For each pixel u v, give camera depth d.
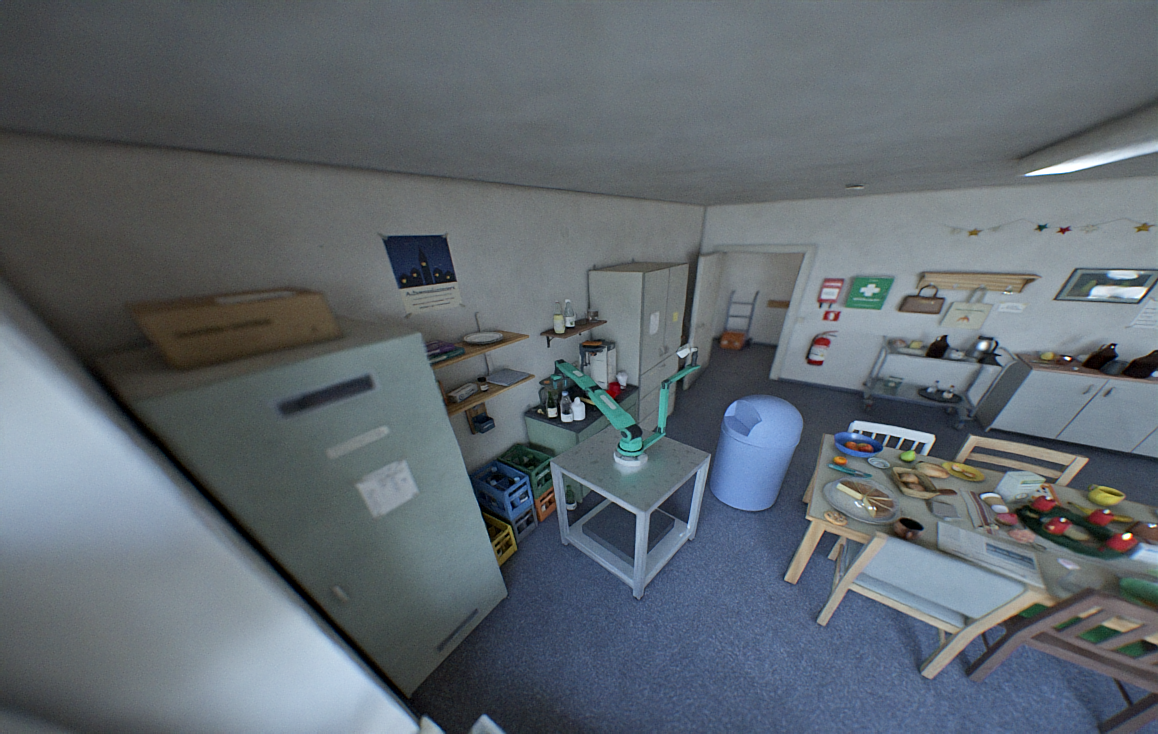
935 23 0.469
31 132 0.778
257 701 0.638
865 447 2.042
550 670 1.627
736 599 1.909
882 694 1.505
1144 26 0.494
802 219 3.635
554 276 2.313
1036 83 0.692
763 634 1.741
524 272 2.089
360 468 1.039
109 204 0.887
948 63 0.590
